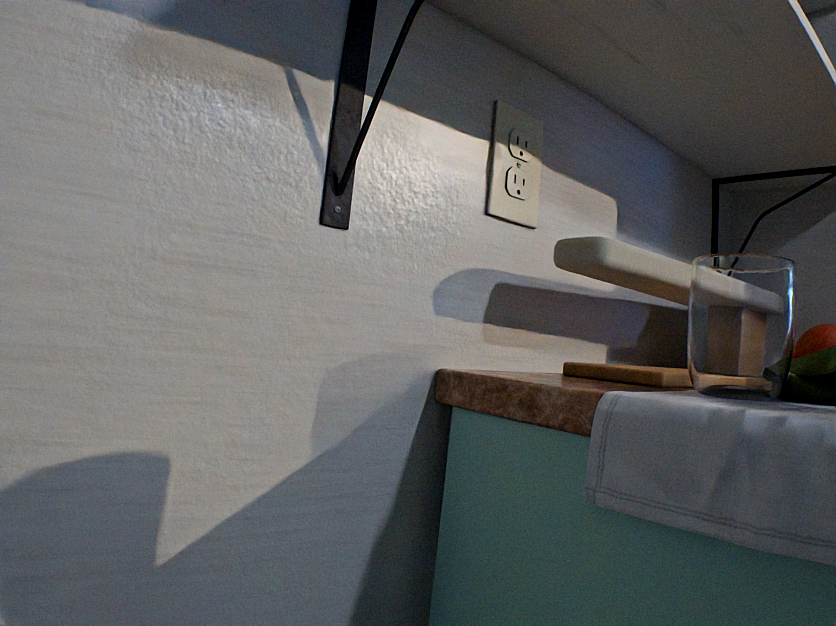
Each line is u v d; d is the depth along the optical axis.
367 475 0.437
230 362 0.367
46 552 0.289
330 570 0.416
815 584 0.229
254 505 0.378
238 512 0.370
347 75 0.413
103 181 0.312
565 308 0.588
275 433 0.388
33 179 0.286
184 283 0.346
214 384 0.360
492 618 0.400
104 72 0.307
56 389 0.297
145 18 0.320
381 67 0.436
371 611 0.441
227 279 0.364
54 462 0.295
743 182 0.821
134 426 0.327
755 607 0.252
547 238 0.567
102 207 0.312
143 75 0.323
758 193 0.851
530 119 0.541
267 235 0.381
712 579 0.275
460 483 0.448
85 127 0.303
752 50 0.449
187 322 0.348
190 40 0.340
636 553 0.317
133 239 0.325
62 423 0.299
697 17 0.420
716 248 0.834
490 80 0.513
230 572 0.365
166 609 0.335
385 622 0.450
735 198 0.884
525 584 0.381
